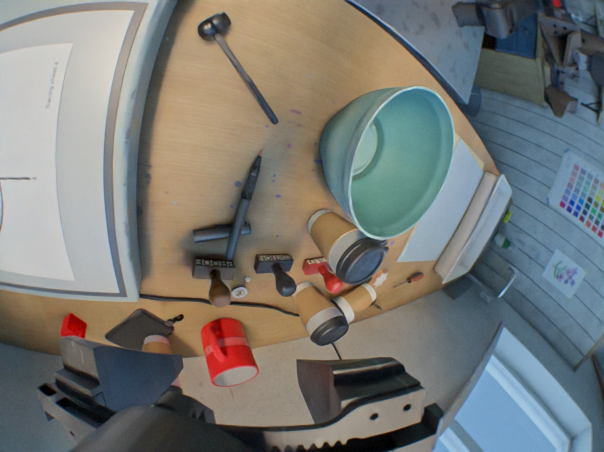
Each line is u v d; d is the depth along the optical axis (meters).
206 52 0.147
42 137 0.073
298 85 0.204
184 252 0.245
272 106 0.205
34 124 0.063
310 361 0.099
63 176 0.098
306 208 0.298
